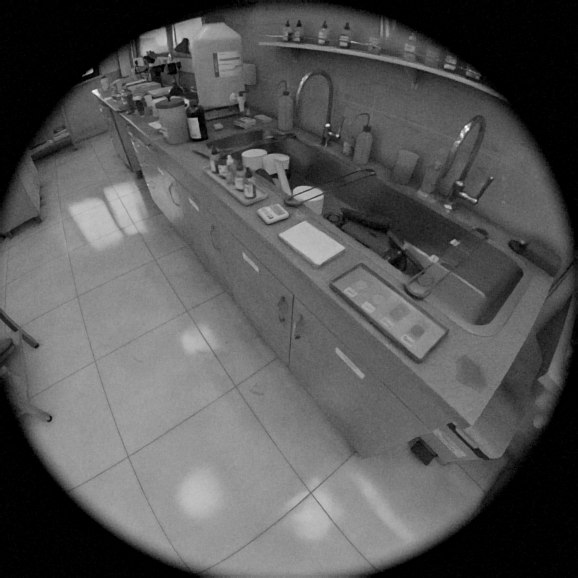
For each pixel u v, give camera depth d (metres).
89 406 1.219
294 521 0.951
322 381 0.971
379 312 0.525
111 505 0.941
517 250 0.656
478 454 0.802
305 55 0.984
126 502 0.959
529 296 0.558
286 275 0.784
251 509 0.977
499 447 0.757
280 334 1.111
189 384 1.319
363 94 0.891
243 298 1.323
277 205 0.745
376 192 0.913
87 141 3.747
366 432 0.864
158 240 2.059
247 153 1.201
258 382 1.333
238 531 0.922
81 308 1.616
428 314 0.511
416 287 0.568
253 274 1.023
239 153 1.219
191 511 0.962
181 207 1.483
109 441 1.120
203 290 1.726
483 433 0.790
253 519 0.953
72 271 1.835
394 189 0.850
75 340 1.461
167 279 1.787
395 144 0.900
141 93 1.791
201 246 1.533
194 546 0.873
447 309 0.529
